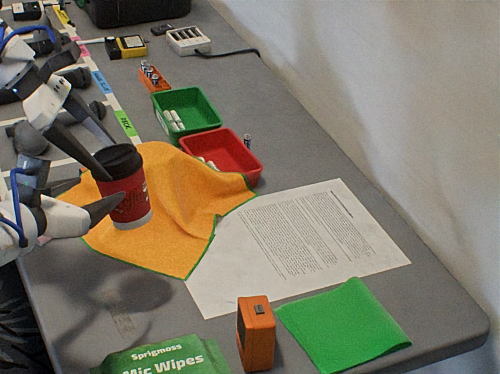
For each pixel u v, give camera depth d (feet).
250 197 6.406
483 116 5.314
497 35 5.032
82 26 8.365
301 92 7.539
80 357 5.154
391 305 5.609
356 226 6.208
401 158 6.282
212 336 5.336
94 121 5.049
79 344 5.233
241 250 5.958
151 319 5.423
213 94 7.495
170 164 6.019
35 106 4.659
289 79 7.702
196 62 7.908
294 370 5.153
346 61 6.718
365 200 6.446
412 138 6.096
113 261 5.817
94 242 5.949
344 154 6.890
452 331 5.449
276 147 6.922
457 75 5.469
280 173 6.658
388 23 6.068
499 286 5.511
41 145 6.612
